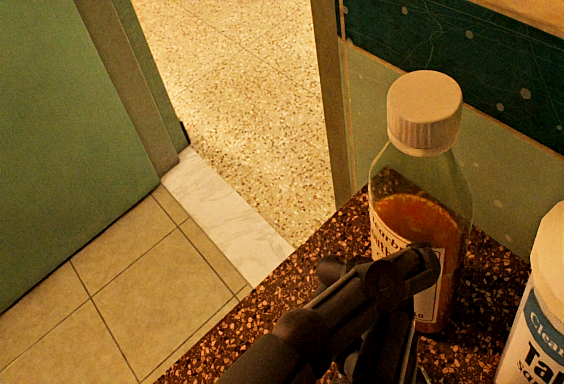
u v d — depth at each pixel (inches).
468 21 10.99
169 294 52.23
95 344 50.06
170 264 54.65
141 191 60.72
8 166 47.68
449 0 11.10
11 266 52.58
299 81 71.10
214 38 82.37
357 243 15.10
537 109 10.75
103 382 47.29
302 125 65.13
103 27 49.81
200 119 69.73
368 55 14.50
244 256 53.65
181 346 48.24
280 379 4.90
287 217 55.93
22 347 51.29
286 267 15.02
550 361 8.51
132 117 56.86
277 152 62.80
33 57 44.94
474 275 13.76
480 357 12.34
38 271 55.29
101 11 48.94
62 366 49.12
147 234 57.98
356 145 17.85
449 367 12.33
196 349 13.88
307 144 62.73
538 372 9.00
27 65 44.87
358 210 15.88
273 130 65.55
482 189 13.65
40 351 50.63
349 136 17.91
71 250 57.25
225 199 59.36
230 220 57.17
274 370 4.95
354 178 19.36
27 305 54.62
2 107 44.89
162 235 57.47
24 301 55.04
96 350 49.61
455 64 11.99
